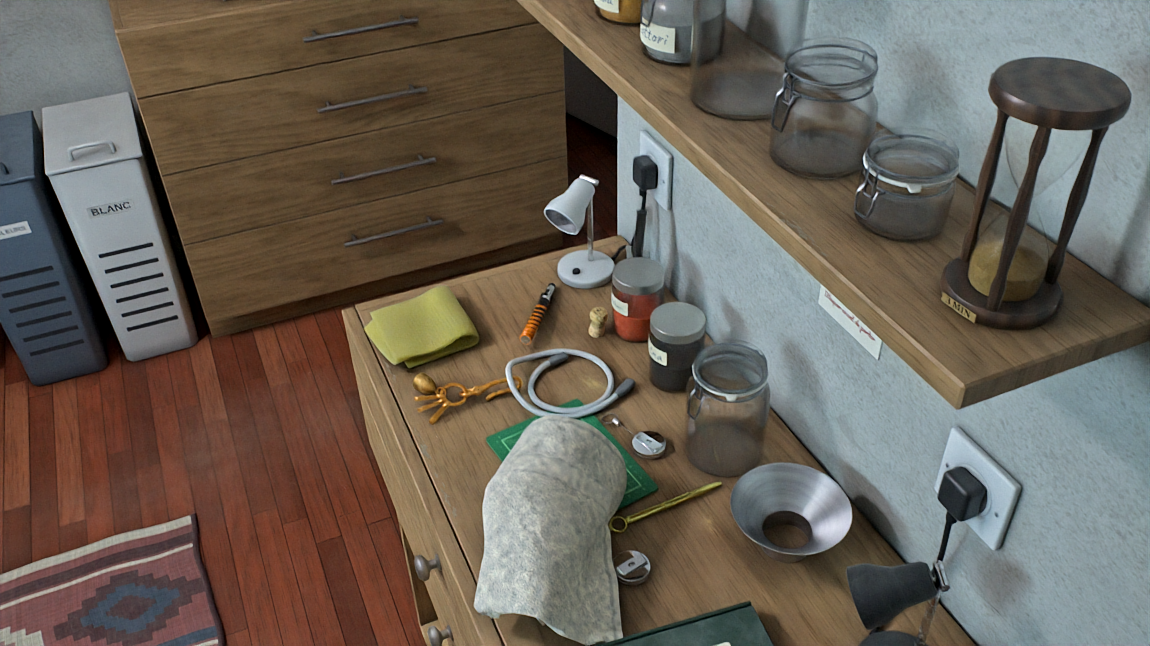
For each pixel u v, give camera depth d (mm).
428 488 1174
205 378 2552
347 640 1945
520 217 2782
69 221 2330
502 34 2452
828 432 1158
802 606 1034
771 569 1071
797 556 1073
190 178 2341
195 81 2221
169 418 2441
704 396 1117
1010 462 882
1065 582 858
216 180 2369
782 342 1201
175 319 2580
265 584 2052
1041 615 898
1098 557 814
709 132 907
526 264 1518
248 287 2564
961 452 927
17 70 2483
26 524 2190
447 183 2632
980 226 779
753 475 1105
